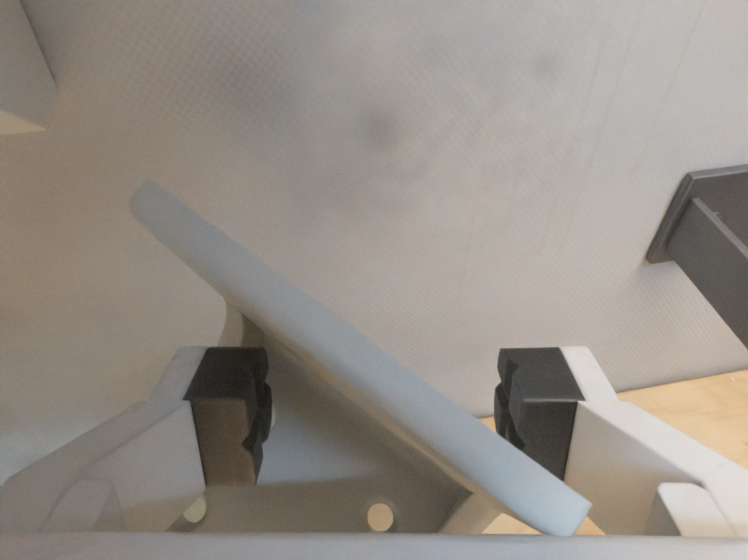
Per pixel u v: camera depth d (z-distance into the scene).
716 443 0.343
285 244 0.226
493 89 0.196
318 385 0.116
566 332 0.312
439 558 0.053
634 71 0.203
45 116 0.151
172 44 0.164
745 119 0.229
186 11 0.159
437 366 0.310
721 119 0.227
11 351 0.237
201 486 0.094
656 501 0.069
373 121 0.195
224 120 0.184
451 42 0.181
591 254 0.269
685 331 0.338
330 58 0.176
